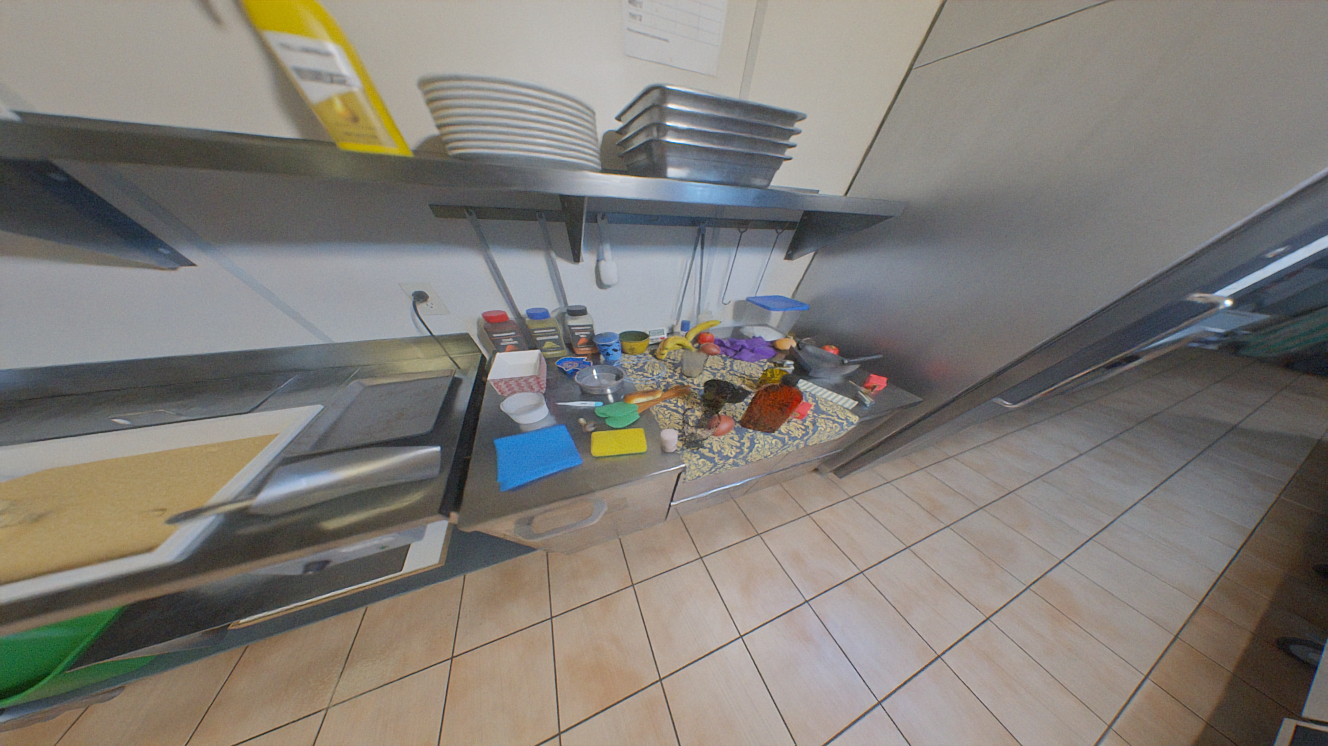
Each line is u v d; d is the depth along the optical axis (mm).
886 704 769
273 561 371
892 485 1414
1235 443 1833
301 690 744
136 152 279
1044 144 519
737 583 1006
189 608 599
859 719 745
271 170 315
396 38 417
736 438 590
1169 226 439
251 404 612
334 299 657
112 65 367
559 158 410
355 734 687
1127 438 1832
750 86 593
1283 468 1648
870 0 548
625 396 639
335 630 850
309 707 720
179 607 600
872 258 846
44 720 676
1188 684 830
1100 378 1868
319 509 418
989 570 1083
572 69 495
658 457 536
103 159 276
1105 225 488
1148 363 2012
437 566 859
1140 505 1376
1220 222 406
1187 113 405
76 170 418
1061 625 941
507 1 422
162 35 362
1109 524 1281
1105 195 480
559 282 762
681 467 522
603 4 452
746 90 594
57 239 403
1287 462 1695
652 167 486
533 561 1039
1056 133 505
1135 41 422
